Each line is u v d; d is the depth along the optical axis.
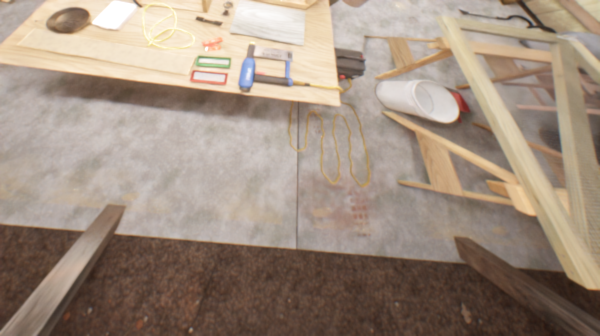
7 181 0.992
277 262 0.956
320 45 0.886
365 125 1.374
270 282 0.918
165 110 1.267
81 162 1.069
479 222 1.144
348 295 0.925
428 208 1.151
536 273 1.054
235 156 1.174
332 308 0.896
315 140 1.279
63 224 0.934
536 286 0.836
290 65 0.810
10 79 1.254
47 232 0.917
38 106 1.191
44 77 1.286
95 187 1.020
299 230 1.027
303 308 0.885
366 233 1.054
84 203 0.982
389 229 1.075
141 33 0.806
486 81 0.939
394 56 1.449
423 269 1.007
